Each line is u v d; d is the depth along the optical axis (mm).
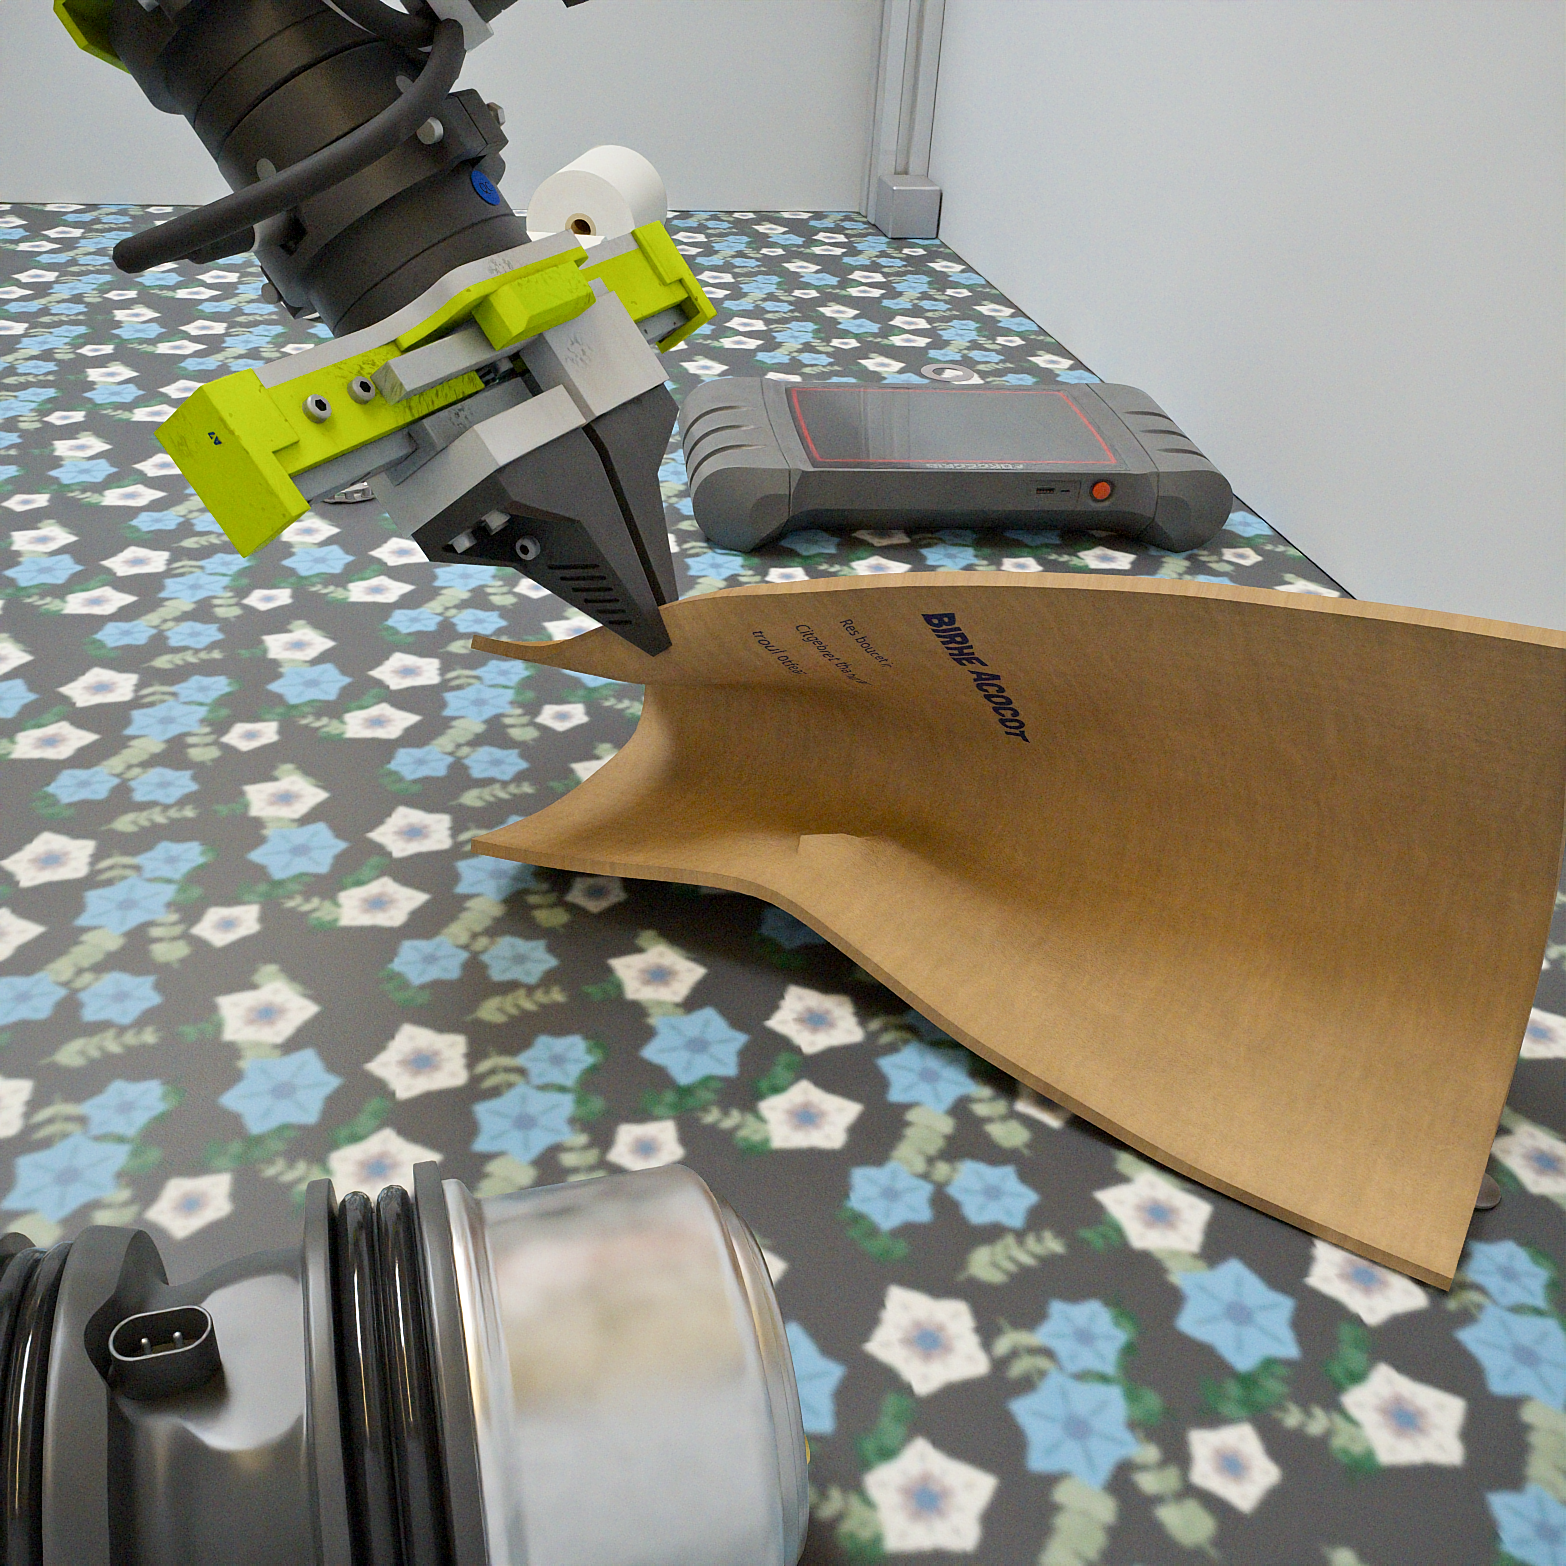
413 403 372
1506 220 550
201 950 424
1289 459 696
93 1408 211
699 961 432
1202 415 771
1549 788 360
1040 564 667
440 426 375
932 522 681
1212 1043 405
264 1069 387
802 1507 241
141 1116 372
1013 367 893
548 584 412
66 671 546
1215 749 415
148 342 844
